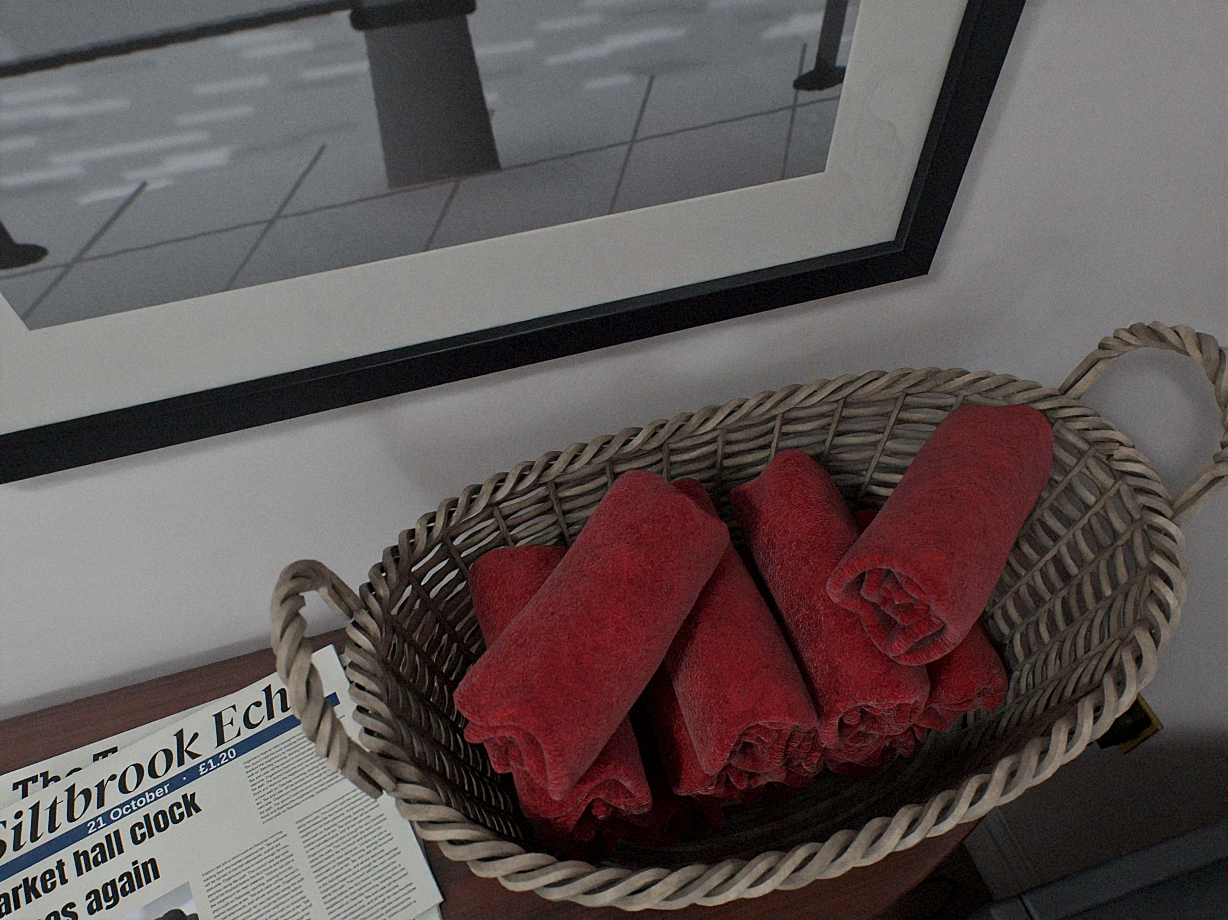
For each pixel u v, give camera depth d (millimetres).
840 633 534
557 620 465
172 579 700
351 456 650
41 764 713
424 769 510
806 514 582
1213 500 787
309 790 690
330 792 688
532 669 447
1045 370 854
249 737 717
